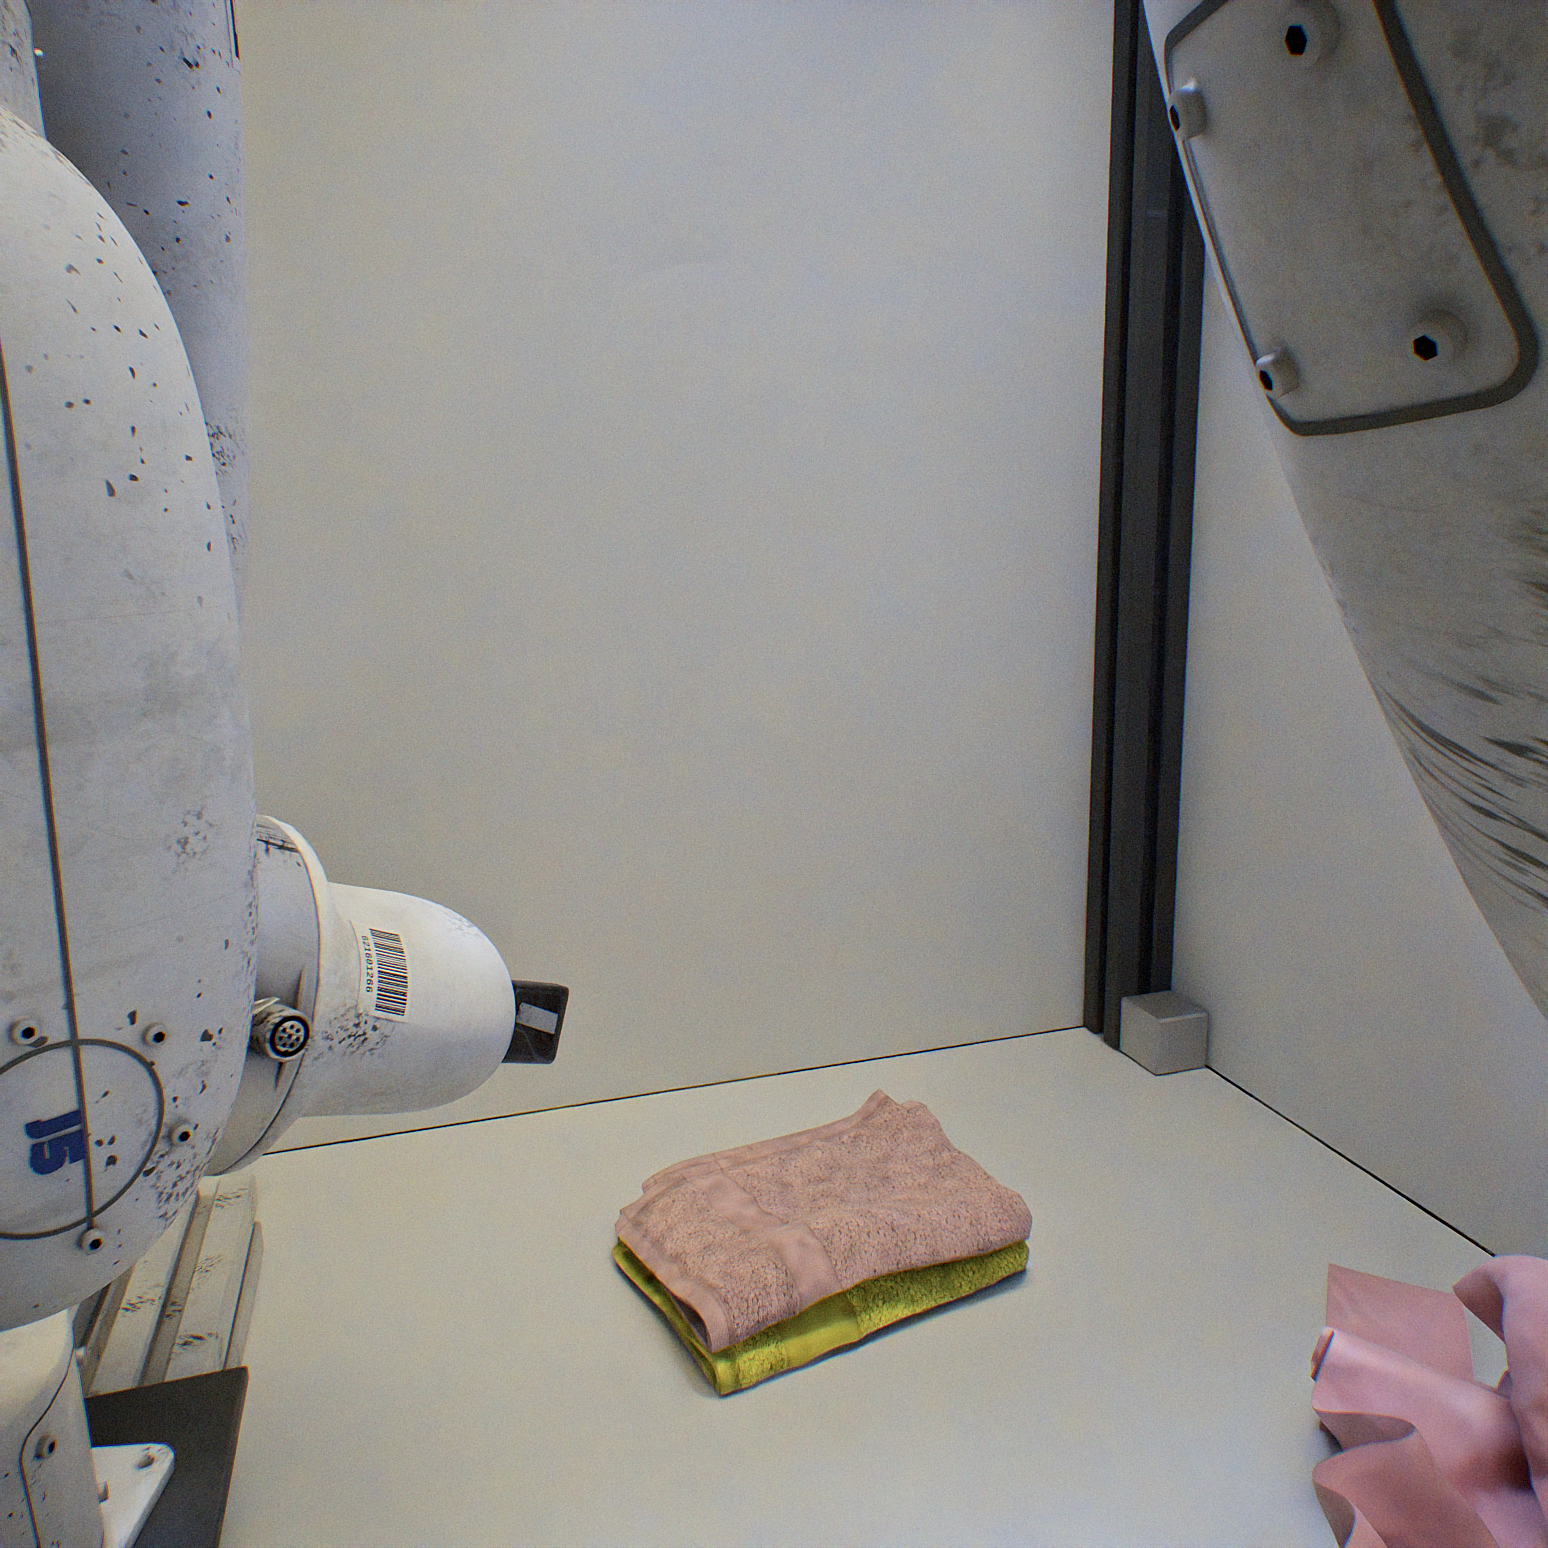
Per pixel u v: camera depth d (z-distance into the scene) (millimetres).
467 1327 511
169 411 162
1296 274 64
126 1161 167
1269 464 642
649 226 627
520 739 657
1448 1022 558
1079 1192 602
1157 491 706
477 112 593
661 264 632
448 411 615
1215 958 721
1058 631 739
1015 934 771
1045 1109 688
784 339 658
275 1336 508
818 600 691
